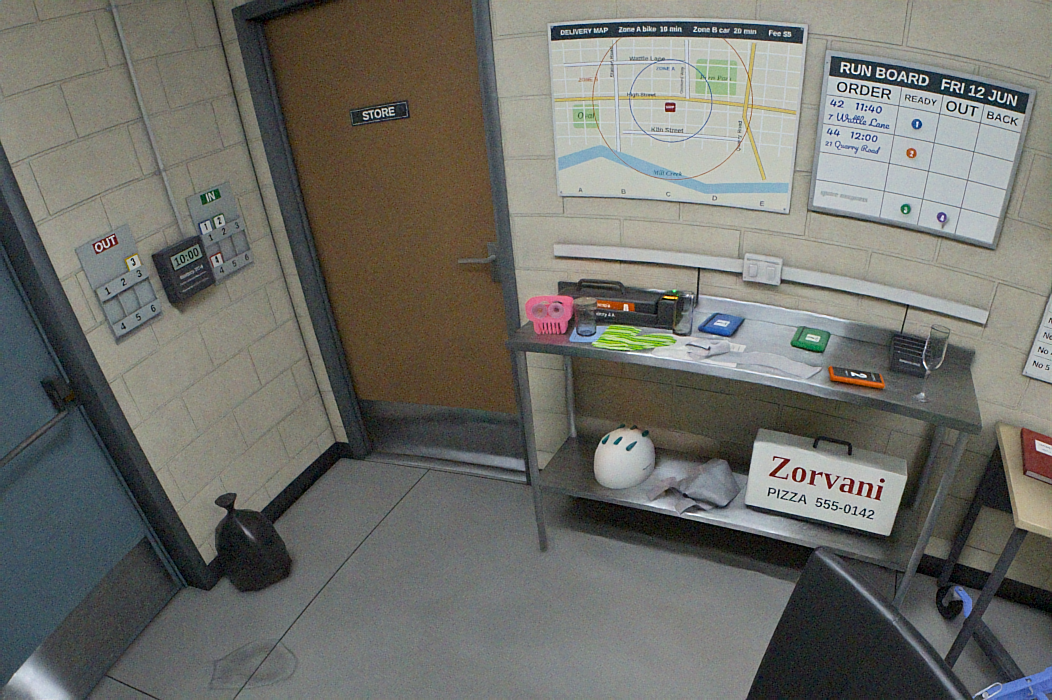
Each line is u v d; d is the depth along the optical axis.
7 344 1.426
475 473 2.906
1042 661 2.155
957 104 1.162
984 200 1.333
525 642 2.251
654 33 1.265
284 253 2.183
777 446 1.980
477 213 1.942
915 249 1.534
